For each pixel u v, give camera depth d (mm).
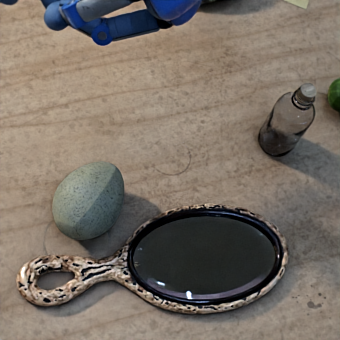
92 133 618
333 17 737
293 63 696
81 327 537
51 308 539
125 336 540
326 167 646
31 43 651
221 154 632
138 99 643
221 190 615
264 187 624
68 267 547
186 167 619
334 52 714
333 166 648
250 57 690
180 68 668
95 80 644
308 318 573
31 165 593
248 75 679
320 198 629
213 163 626
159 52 672
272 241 591
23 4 671
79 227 527
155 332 546
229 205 598
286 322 568
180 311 550
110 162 608
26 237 563
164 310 555
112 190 539
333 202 630
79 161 603
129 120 631
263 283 567
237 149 637
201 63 675
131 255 559
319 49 712
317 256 601
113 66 655
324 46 715
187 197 606
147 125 632
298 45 709
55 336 530
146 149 620
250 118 655
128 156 614
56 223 538
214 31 697
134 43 672
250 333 559
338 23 734
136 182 603
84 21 449
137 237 567
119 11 687
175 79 661
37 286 536
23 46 648
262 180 627
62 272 555
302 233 609
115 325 542
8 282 543
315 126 665
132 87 648
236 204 611
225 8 714
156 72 661
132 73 655
